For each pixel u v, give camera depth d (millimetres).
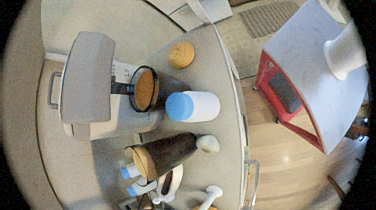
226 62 204
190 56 235
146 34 638
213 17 937
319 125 117
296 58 164
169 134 284
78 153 226
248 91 882
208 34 227
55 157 140
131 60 517
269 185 636
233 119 193
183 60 236
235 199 165
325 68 100
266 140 752
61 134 188
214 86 219
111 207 230
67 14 172
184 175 250
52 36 141
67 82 68
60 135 184
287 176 541
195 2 168
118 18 445
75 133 113
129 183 355
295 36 154
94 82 94
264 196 629
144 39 617
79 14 232
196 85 243
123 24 478
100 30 355
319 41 98
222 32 1024
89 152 265
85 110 81
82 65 82
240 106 801
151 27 692
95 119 90
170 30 920
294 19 141
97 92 97
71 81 72
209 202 155
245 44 885
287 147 614
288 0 455
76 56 76
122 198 293
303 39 138
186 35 290
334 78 78
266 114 775
